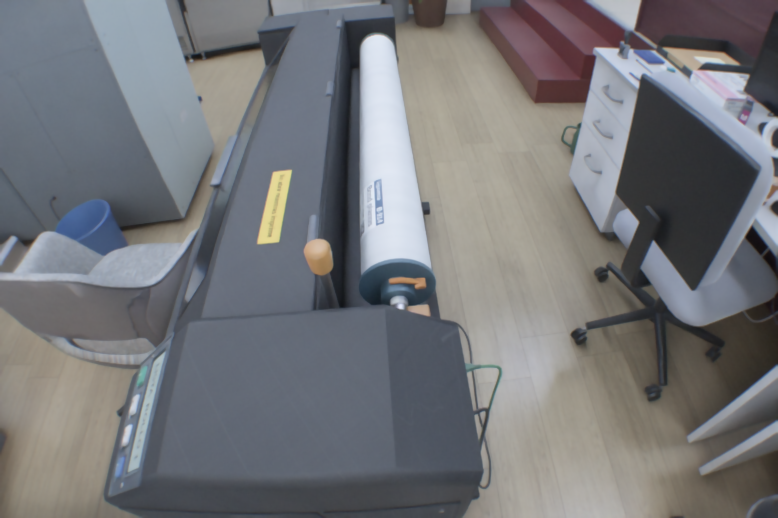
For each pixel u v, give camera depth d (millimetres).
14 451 1238
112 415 1365
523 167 2244
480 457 385
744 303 1053
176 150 1965
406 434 363
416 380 408
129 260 1208
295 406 377
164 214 1994
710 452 1189
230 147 967
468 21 3950
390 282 585
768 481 1089
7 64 1289
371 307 452
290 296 492
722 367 1393
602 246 1838
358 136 1079
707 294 1070
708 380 1365
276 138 729
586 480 1184
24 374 1470
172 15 3292
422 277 607
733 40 1568
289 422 366
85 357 1052
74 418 1348
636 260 1120
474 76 3031
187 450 346
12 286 711
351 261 790
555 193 2092
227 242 557
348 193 923
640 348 1482
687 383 1367
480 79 2994
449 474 358
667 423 1278
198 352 417
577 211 1997
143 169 1782
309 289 498
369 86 964
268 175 654
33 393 1411
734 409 1000
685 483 1135
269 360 410
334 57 972
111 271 1178
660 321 1404
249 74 3301
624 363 1447
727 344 1456
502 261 1804
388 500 392
